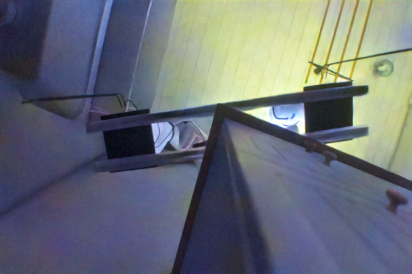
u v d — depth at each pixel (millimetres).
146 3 1119
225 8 1901
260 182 214
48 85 551
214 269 220
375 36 1915
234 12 1905
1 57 507
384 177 719
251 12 1903
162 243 936
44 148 893
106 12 641
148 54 1506
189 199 1373
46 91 560
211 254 259
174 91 2017
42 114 830
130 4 1120
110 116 761
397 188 627
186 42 1949
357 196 313
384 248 165
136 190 1248
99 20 623
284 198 196
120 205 1068
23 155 773
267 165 291
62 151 1035
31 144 806
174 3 1452
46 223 777
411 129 1930
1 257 566
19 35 499
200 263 330
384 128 2048
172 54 1966
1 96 609
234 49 1954
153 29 1480
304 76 1984
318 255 125
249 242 144
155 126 963
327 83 761
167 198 1291
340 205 238
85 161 1299
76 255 712
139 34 1144
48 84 550
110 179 1251
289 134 699
